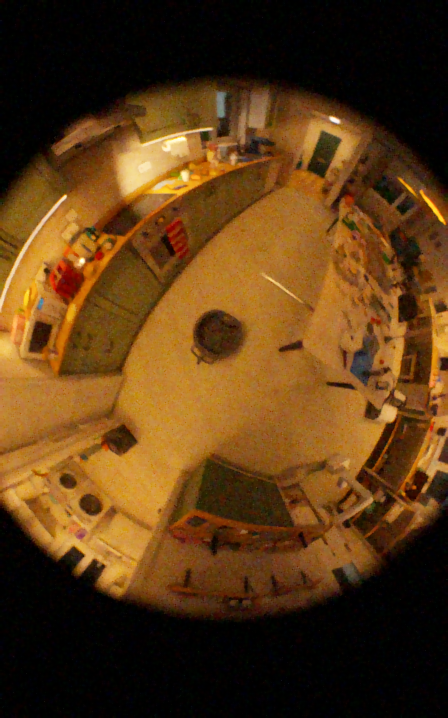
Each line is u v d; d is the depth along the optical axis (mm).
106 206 543
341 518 384
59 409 545
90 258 590
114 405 1383
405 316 796
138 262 881
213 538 413
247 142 724
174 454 1324
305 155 1568
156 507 1188
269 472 1286
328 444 1305
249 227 1631
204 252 1577
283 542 397
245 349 1445
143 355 1447
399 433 1005
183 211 844
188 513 495
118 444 1048
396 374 1269
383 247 799
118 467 1274
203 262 1559
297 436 1336
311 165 1882
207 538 439
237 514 563
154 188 712
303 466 1280
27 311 288
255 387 1405
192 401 1394
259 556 318
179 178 702
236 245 1587
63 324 570
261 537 434
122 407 1382
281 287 1501
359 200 1698
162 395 1401
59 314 522
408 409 956
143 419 1370
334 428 1329
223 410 1383
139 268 932
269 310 1486
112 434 1085
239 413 1378
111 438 1049
